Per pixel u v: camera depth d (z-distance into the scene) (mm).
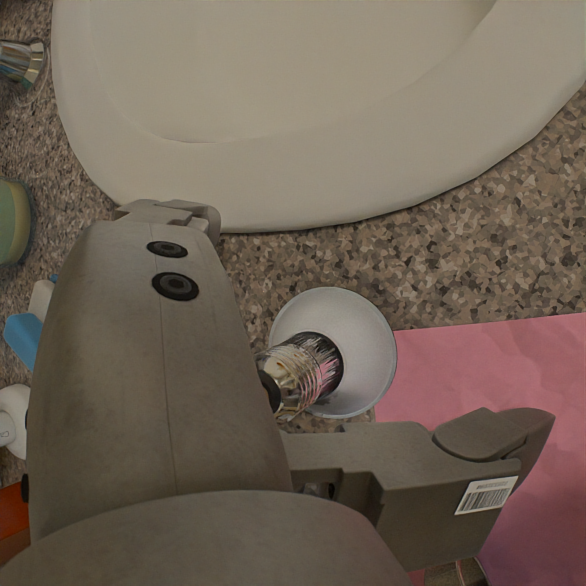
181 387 61
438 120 183
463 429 98
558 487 176
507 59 168
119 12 302
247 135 351
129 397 57
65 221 302
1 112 341
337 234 216
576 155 169
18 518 308
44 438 54
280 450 63
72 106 280
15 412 312
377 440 89
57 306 70
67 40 284
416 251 201
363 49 336
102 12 288
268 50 370
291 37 362
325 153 205
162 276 78
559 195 173
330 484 96
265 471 57
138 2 319
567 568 173
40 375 62
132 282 74
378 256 208
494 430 100
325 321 191
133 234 93
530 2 161
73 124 280
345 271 216
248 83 374
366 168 197
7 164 336
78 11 279
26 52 299
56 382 58
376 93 330
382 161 194
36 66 307
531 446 104
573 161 170
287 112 359
